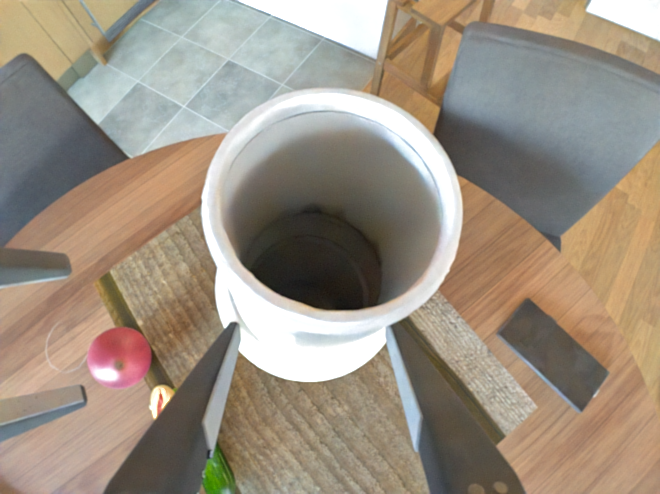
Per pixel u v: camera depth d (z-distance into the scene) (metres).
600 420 0.458
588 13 1.658
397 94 1.546
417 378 0.160
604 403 0.464
